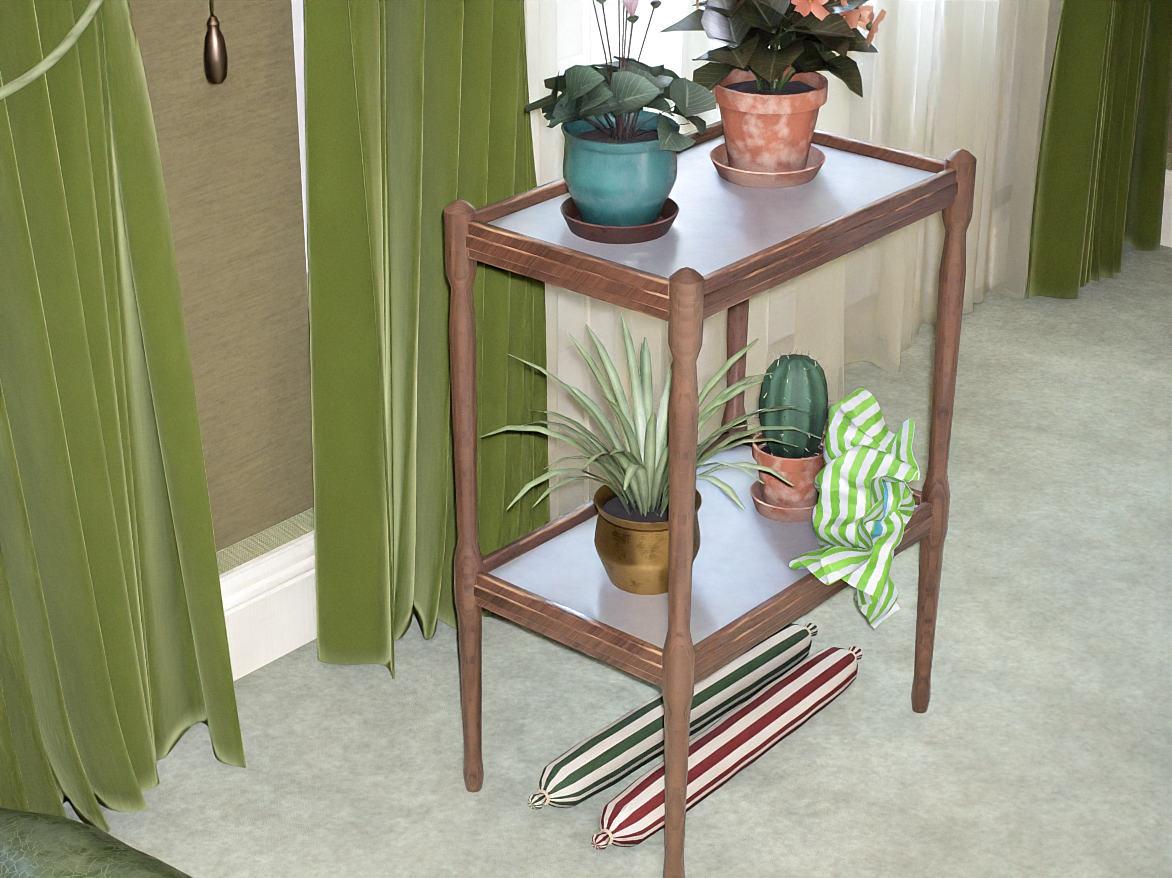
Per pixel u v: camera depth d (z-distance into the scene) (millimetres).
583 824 2688
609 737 2748
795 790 2754
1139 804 2727
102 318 2450
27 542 2431
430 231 2853
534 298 3018
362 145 2680
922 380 3910
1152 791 2753
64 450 2421
